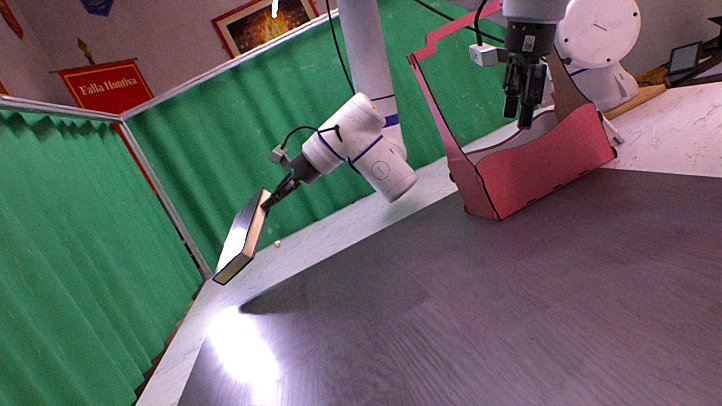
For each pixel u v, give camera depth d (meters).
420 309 0.746
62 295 0.901
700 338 0.434
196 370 0.953
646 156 0.901
